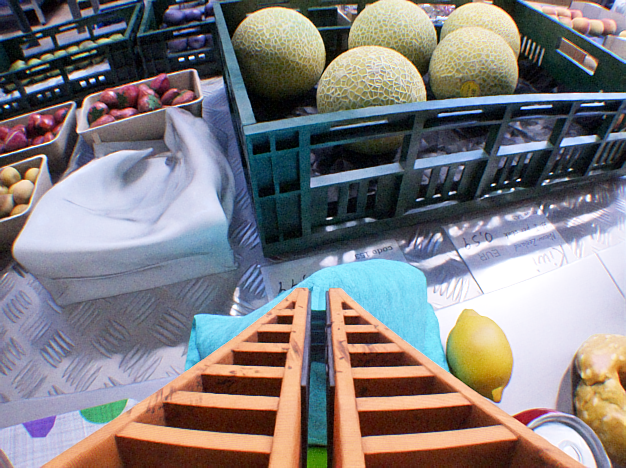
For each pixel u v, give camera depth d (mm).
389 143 434
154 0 808
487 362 237
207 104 611
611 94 365
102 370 314
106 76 671
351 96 399
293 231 388
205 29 667
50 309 353
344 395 63
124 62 656
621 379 245
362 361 80
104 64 776
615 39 758
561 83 595
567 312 308
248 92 604
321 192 360
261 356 80
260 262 399
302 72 509
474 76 472
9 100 614
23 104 638
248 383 70
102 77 735
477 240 417
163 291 373
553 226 433
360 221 399
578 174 462
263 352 80
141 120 493
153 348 332
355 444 50
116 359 322
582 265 340
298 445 59
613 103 377
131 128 496
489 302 315
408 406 59
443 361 262
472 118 338
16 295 361
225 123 571
